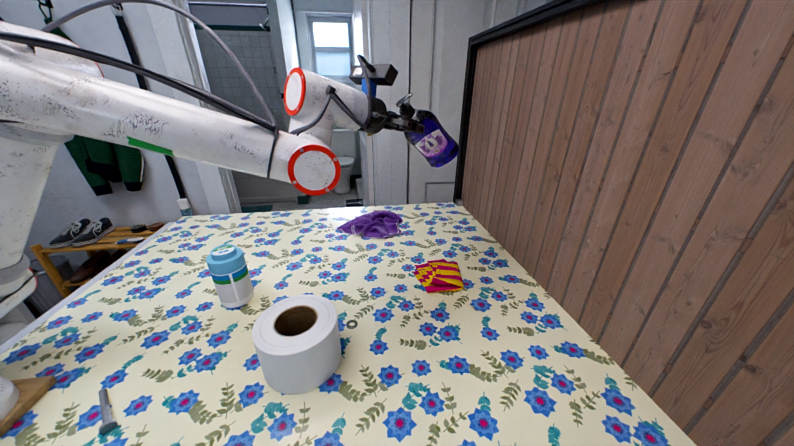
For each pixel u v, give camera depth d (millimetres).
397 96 1586
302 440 446
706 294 415
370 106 546
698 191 417
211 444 441
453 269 840
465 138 1240
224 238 1052
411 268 877
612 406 495
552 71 700
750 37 353
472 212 1241
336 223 1172
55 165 1521
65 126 329
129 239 1488
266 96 3599
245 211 3170
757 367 366
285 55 2778
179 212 1721
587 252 628
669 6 439
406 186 1827
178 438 448
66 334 638
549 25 700
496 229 1035
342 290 780
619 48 524
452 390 521
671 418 475
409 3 1407
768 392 357
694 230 425
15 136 402
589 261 624
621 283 550
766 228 350
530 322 674
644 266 504
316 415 480
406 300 743
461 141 1243
